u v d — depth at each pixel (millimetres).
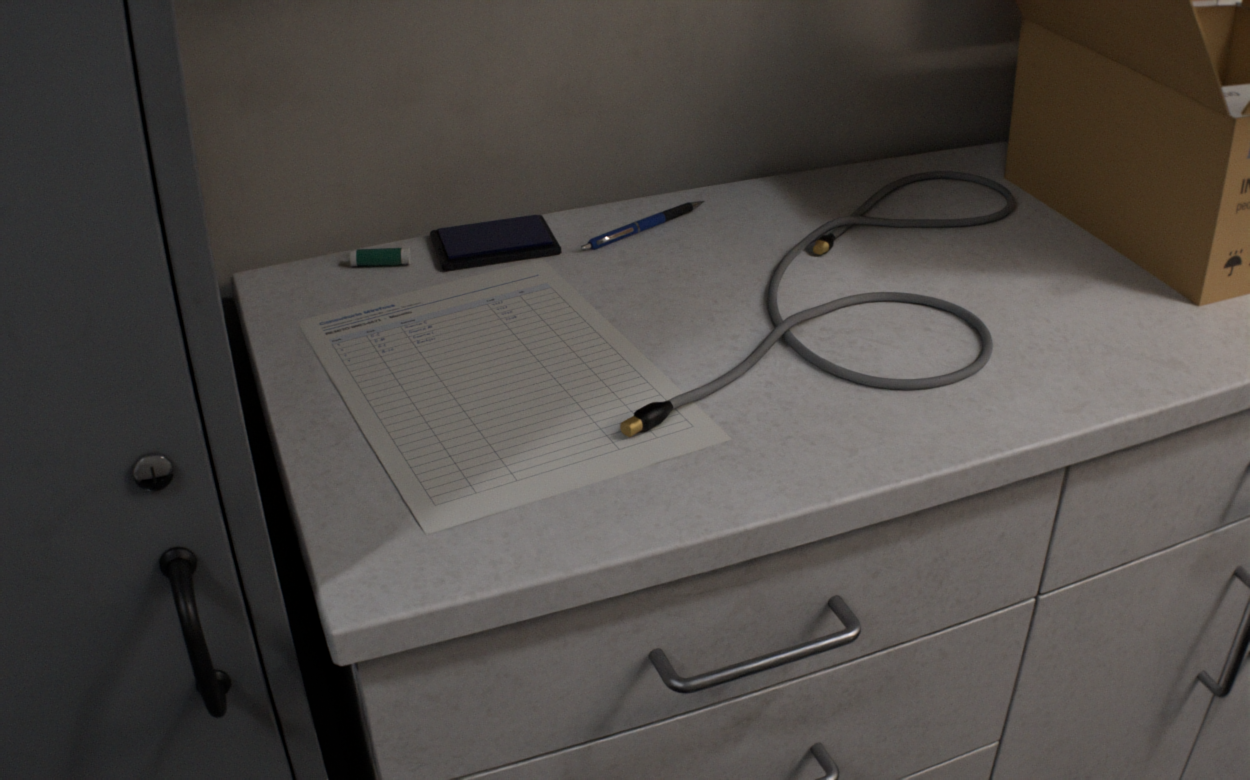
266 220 1059
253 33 973
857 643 868
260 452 1169
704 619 797
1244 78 1213
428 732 759
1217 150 916
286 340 947
